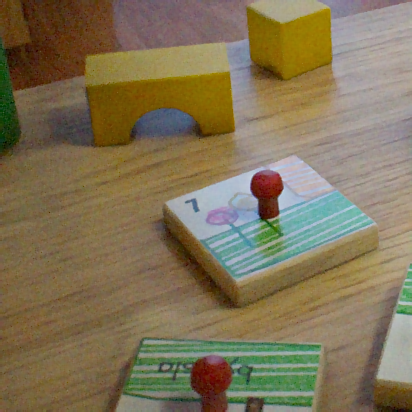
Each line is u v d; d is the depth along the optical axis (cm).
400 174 48.8
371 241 43.5
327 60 57.7
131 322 40.3
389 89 55.5
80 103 54.4
